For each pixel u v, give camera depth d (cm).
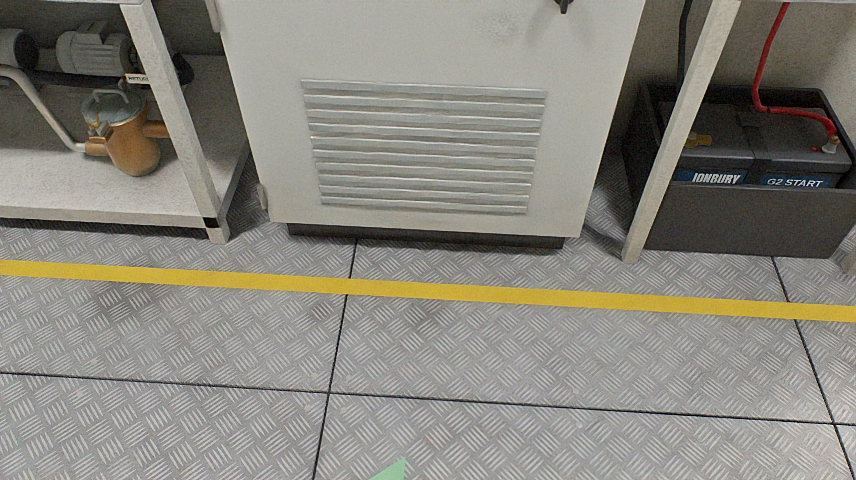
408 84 103.3
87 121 127.3
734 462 108.3
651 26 139.1
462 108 106.0
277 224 143.3
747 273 134.9
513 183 118.5
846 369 120.1
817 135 132.7
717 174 131.9
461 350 122.3
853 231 142.9
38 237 140.4
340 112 108.3
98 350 121.8
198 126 151.6
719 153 128.9
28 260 136.1
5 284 131.9
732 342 123.8
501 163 114.6
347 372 119.0
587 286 132.5
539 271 135.0
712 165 130.0
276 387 116.9
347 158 116.8
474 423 112.6
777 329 125.8
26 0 165.0
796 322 127.3
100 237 140.5
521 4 92.1
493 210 123.9
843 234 131.1
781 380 118.5
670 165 115.0
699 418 113.4
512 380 118.2
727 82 148.4
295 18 96.1
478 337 124.2
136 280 132.7
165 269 134.6
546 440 110.6
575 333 124.9
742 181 132.9
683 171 131.9
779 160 128.0
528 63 99.4
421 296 130.4
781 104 147.1
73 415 113.1
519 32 95.5
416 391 116.6
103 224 143.0
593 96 103.2
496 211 124.1
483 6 92.7
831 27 136.6
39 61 168.8
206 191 127.1
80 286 131.7
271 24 97.1
